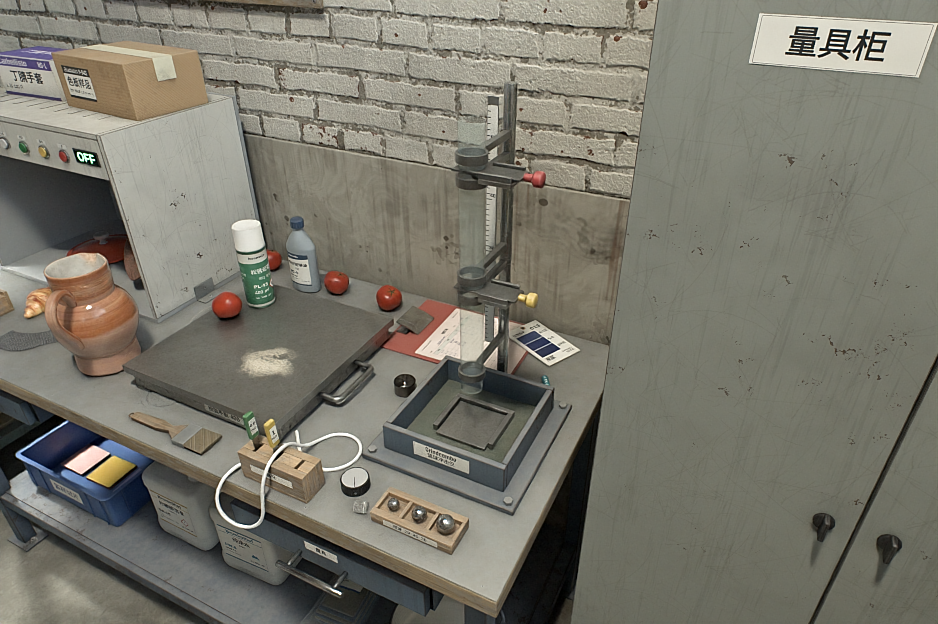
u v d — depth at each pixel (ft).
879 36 2.053
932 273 2.313
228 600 5.205
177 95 4.709
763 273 2.590
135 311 4.418
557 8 3.844
